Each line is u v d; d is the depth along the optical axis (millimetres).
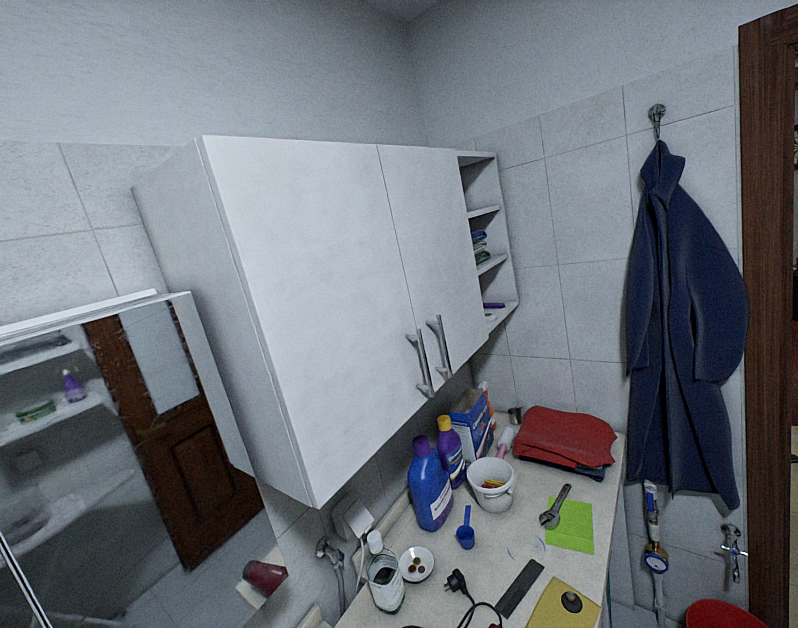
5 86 548
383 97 1291
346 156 690
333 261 650
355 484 1090
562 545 1004
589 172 1203
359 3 1211
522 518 1116
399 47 1386
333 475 626
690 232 1052
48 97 586
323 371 620
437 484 1137
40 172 574
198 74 778
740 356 1059
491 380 1684
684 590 1430
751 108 937
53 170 587
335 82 1104
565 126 1205
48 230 578
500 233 1420
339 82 1118
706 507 1292
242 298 538
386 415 747
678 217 1049
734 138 978
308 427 589
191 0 774
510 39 1226
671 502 1360
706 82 978
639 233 1085
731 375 1135
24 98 564
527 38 1195
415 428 1350
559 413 1447
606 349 1337
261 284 534
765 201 968
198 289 621
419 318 860
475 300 1108
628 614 1551
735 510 1240
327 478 616
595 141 1167
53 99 591
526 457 1334
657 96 1046
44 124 581
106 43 651
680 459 1230
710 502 1279
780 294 1005
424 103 1478
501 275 1469
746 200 993
